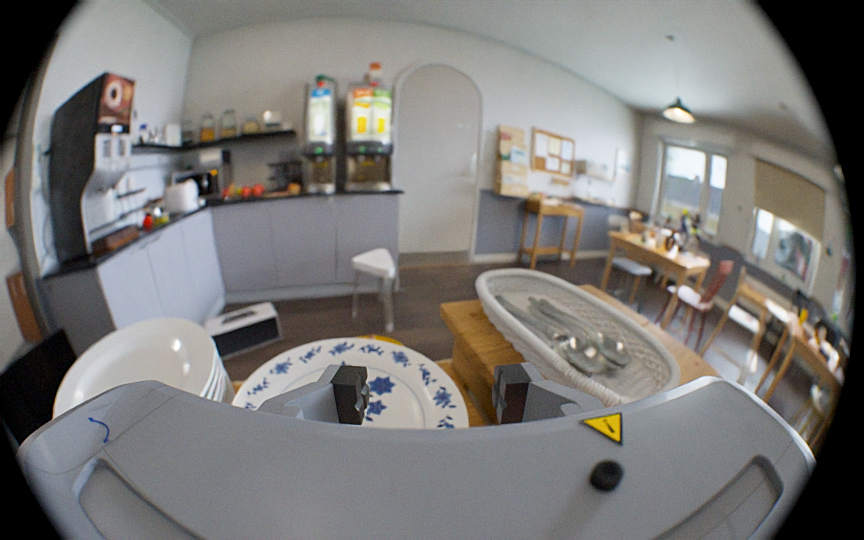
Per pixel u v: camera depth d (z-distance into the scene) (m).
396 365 0.245
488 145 2.721
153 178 1.405
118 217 0.778
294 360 0.236
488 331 0.310
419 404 0.209
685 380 0.199
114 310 0.626
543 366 0.228
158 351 0.194
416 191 2.704
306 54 1.842
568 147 2.983
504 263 3.298
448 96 2.382
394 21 1.904
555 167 3.044
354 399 0.087
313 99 1.669
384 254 1.958
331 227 2.038
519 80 2.483
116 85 0.407
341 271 2.200
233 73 1.681
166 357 0.190
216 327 1.394
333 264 2.157
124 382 0.141
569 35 1.691
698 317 2.033
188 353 0.193
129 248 0.749
